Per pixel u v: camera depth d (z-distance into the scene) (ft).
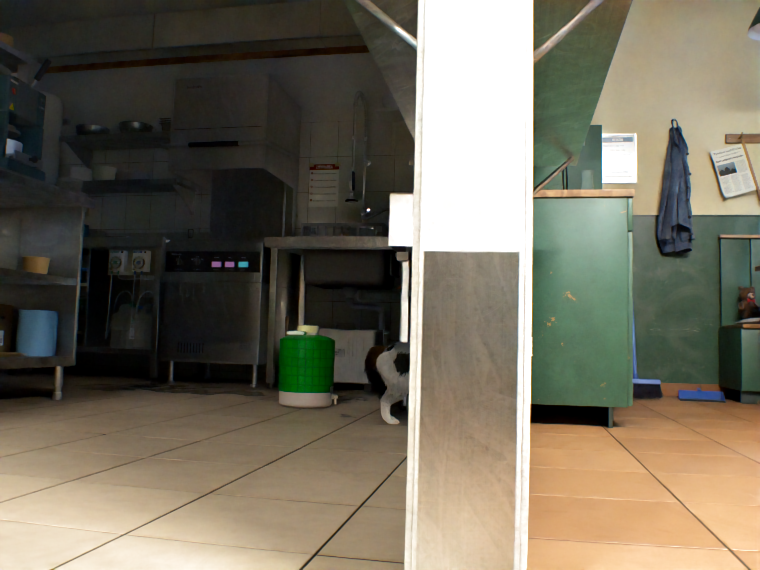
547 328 8.649
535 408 10.777
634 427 8.569
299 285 15.668
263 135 13.579
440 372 2.675
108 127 16.990
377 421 8.593
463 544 2.602
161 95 16.778
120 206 16.721
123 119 16.927
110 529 3.540
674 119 14.223
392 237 8.627
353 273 13.380
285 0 15.523
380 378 8.819
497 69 2.737
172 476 4.923
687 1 14.534
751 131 14.064
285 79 16.178
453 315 2.684
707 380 13.831
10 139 8.932
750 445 7.137
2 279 9.248
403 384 8.248
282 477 5.031
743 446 7.061
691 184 14.213
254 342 13.337
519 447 2.598
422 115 2.784
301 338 9.918
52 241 10.158
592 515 4.130
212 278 13.617
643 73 14.591
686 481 5.203
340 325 15.406
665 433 8.034
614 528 3.841
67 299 10.026
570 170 13.392
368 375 8.814
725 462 6.072
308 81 16.062
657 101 14.487
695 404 12.053
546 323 8.656
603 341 8.505
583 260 8.634
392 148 15.522
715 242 14.025
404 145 15.473
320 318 15.508
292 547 3.363
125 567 2.971
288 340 9.959
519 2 2.742
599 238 8.619
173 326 13.692
